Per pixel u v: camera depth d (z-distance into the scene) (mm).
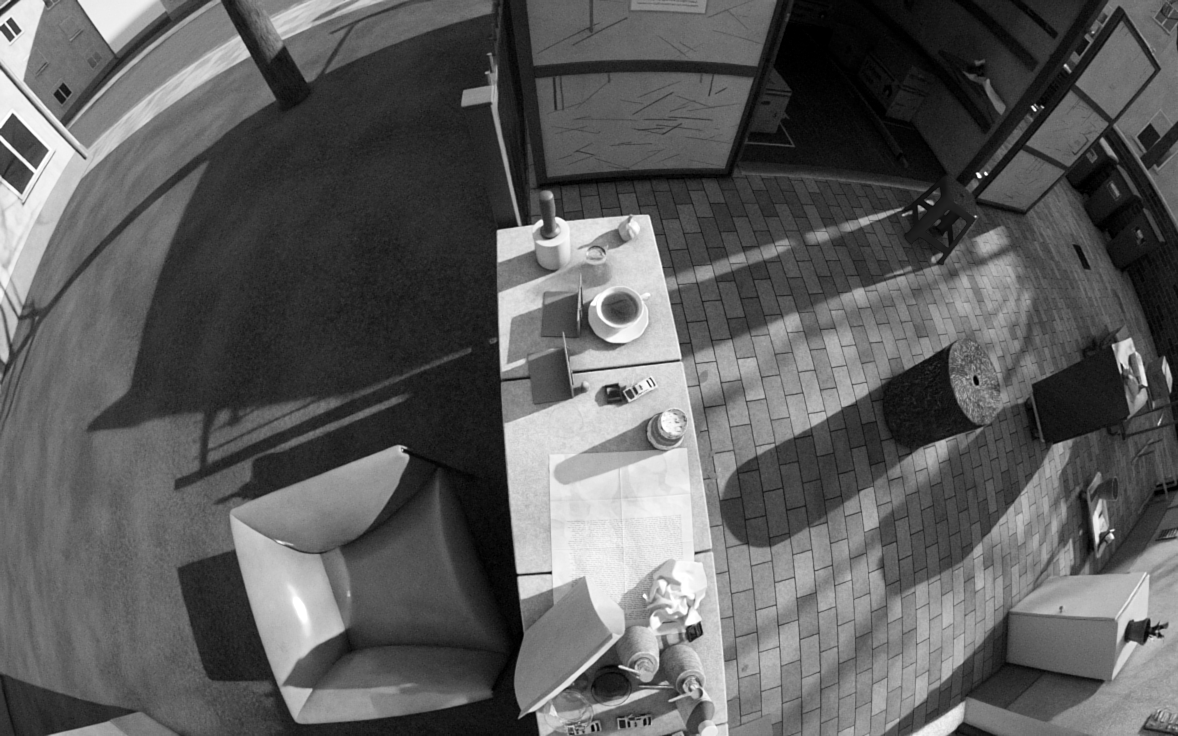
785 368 1807
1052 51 871
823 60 2790
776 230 2064
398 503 1110
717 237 2044
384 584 1075
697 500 853
